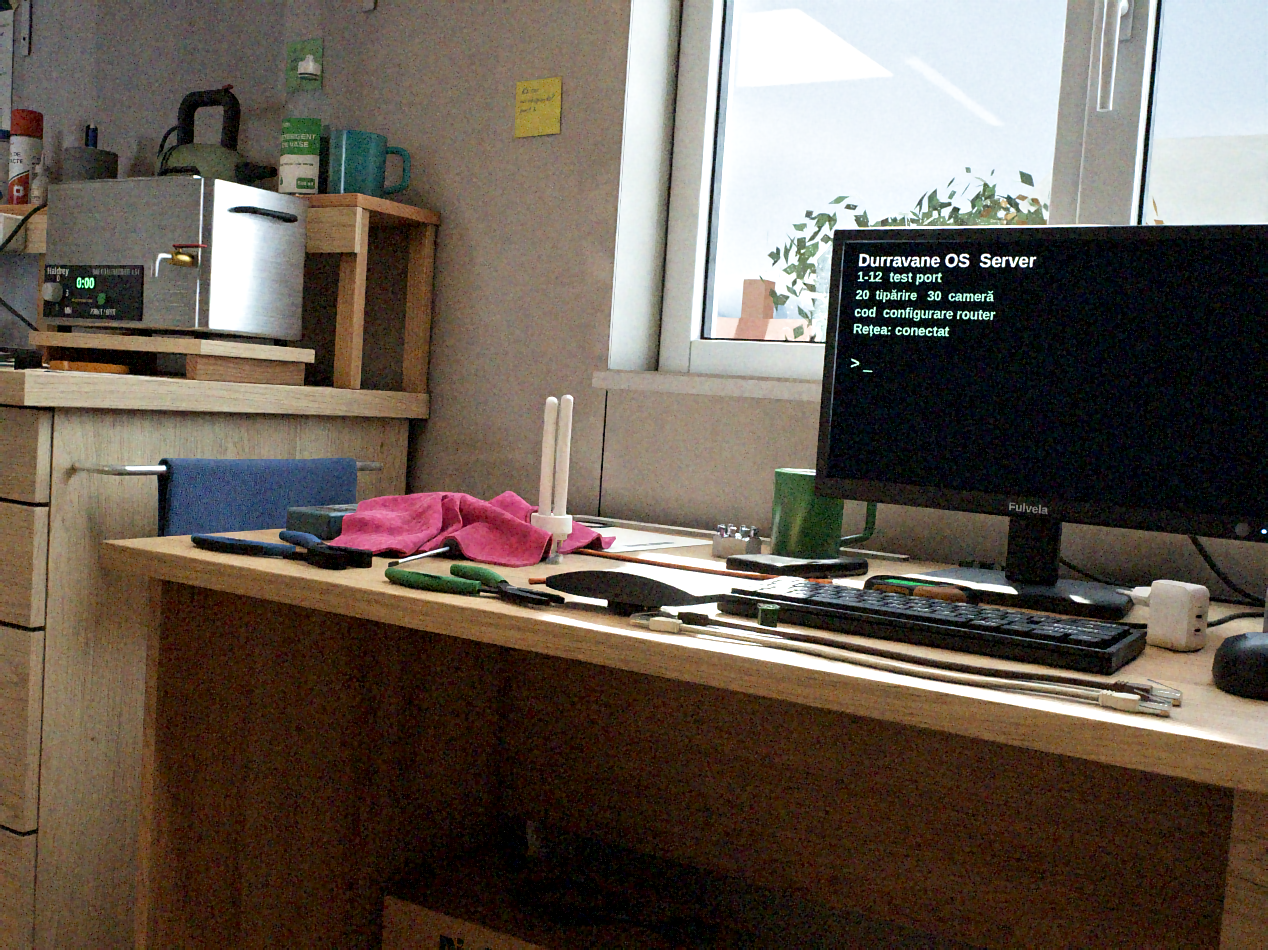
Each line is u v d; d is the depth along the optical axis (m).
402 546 1.222
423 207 1.893
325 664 1.419
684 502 1.675
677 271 1.816
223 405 1.569
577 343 1.757
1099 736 0.743
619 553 1.374
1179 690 0.841
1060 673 0.872
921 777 1.410
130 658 1.512
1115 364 1.187
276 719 1.365
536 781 1.680
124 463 1.482
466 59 1.847
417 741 1.563
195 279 1.600
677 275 1.816
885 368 1.302
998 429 1.244
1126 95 1.480
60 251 1.738
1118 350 1.185
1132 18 1.471
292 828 1.399
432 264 1.875
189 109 2.008
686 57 1.802
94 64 2.277
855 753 1.450
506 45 1.809
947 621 0.937
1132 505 1.182
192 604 1.258
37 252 2.093
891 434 1.300
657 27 1.761
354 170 1.804
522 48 1.795
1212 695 0.832
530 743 1.684
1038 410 1.224
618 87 1.715
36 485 1.393
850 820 1.454
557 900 1.482
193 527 1.476
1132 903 1.299
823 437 1.339
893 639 0.961
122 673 1.505
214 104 1.980
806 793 1.482
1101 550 1.406
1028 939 1.353
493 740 1.694
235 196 1.622
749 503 1.626
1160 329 1.166
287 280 1.707
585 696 1.638
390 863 1.541
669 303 1.824
